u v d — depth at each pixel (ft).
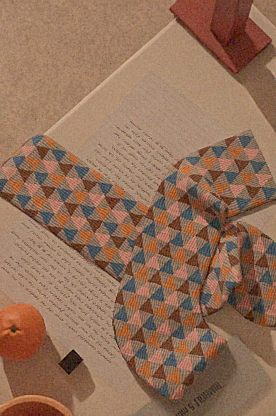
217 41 3.150
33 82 5.774
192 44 3.176
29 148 3.079
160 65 3.158
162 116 3.116
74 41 5.838
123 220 3.023
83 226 3.017
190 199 3.017
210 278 2.975
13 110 5.732
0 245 3.013
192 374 2.853
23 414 2.749
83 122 3.110
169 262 2.981
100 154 3.085
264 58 3.167
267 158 3.087
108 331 2.953
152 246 2.993
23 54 5.816
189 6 3.178
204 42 3.152
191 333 2.926
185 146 3.093
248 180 3.056
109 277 2.992
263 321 2.953
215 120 3.115
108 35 5.848
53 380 2.918
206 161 3.070
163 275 2.971
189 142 3.096
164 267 2.978
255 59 3.165
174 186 3.037
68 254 3.008
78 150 3.087
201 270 2.976
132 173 3.071
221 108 3.125
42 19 5.870
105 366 2.928
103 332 2.952
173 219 3.019
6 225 3.029
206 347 2.879
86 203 3.035
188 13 3.173
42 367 2.927
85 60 5.810
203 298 2.967
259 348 2.945
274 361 2.936
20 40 5.837
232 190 3.048
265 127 3.111
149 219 3.013
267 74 3.154
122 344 2.922
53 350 2.939
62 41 5.837
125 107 3.122
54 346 2.942
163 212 3.024
